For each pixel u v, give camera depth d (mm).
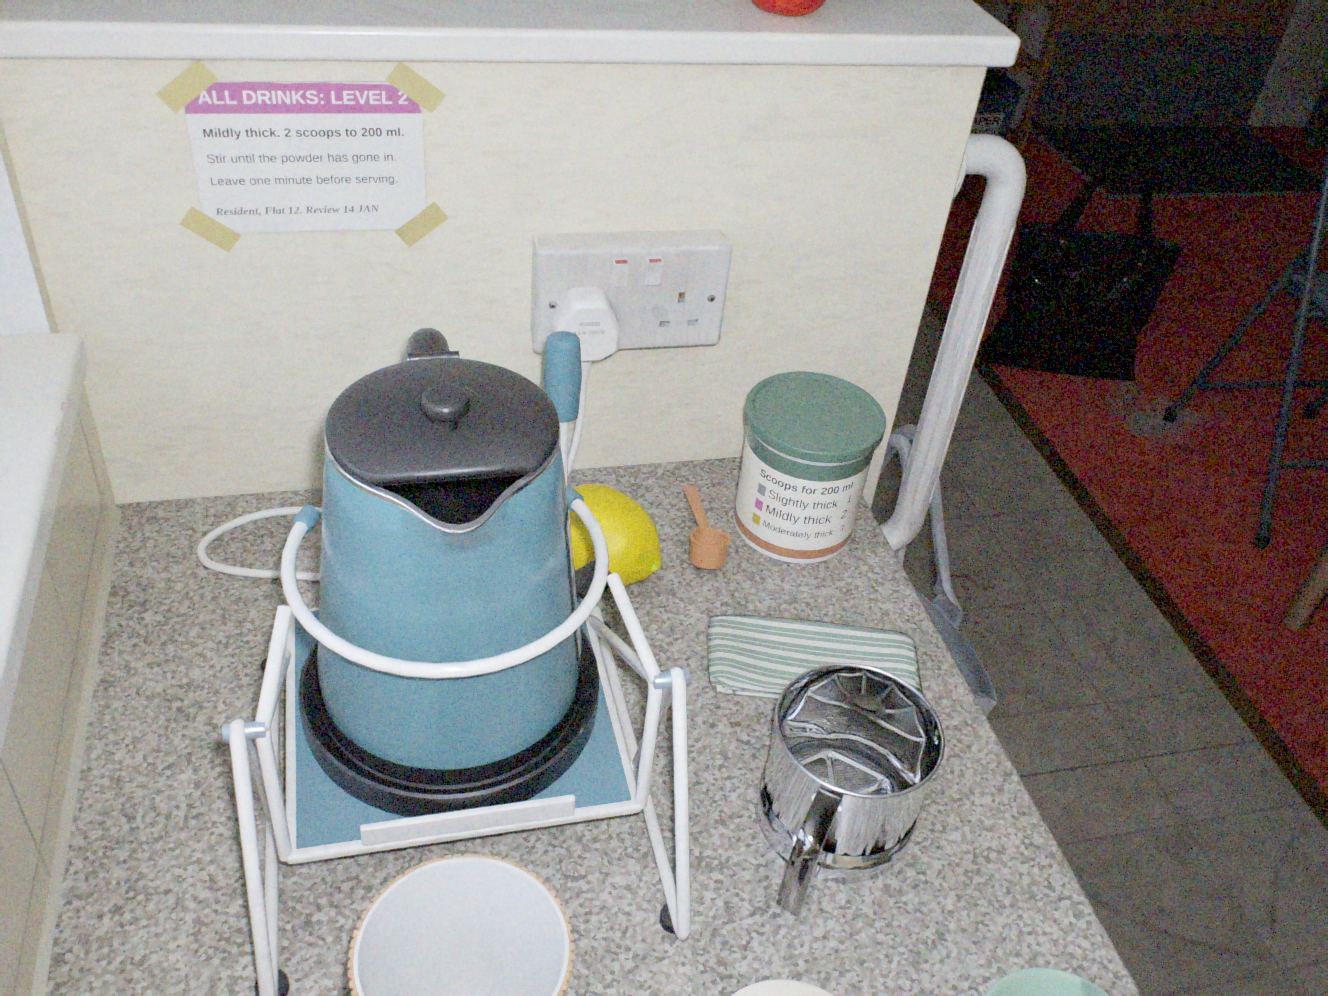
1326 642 2241
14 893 609
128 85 734
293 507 932
